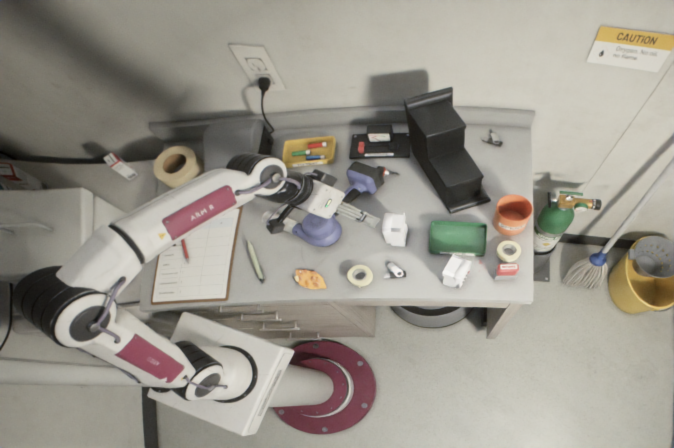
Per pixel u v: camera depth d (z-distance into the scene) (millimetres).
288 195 549
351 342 1815
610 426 1943
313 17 555
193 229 459
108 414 1457
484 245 934
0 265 717
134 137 818
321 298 933
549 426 1925
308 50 615
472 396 1883
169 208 409
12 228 708
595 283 1793
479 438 1912
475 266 946
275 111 790
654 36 575
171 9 554
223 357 864
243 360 919
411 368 1849
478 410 1894
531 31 580
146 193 893
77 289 369
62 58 640
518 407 1903
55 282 359
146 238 402
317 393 1504
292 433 1854
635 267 1637
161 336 629
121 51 617
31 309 354
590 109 811
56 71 662
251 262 907
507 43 608
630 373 1914
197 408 964
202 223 463
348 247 920
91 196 732
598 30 572
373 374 1820
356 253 923
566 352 1881
